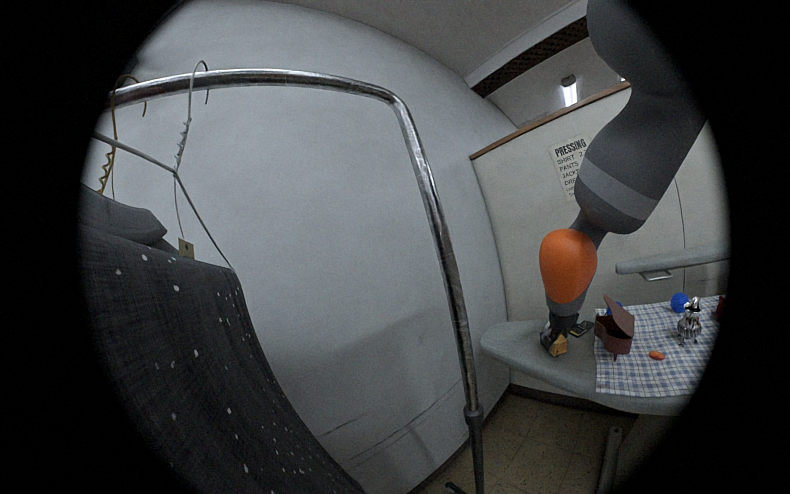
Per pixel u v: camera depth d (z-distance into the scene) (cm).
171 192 19.6
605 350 22.8
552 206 66.3
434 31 87.3
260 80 10.6
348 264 46.4
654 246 27.3
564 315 27.2
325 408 33.1
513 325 57.8
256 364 12.1
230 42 23.7
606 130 10.8
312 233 42.1
